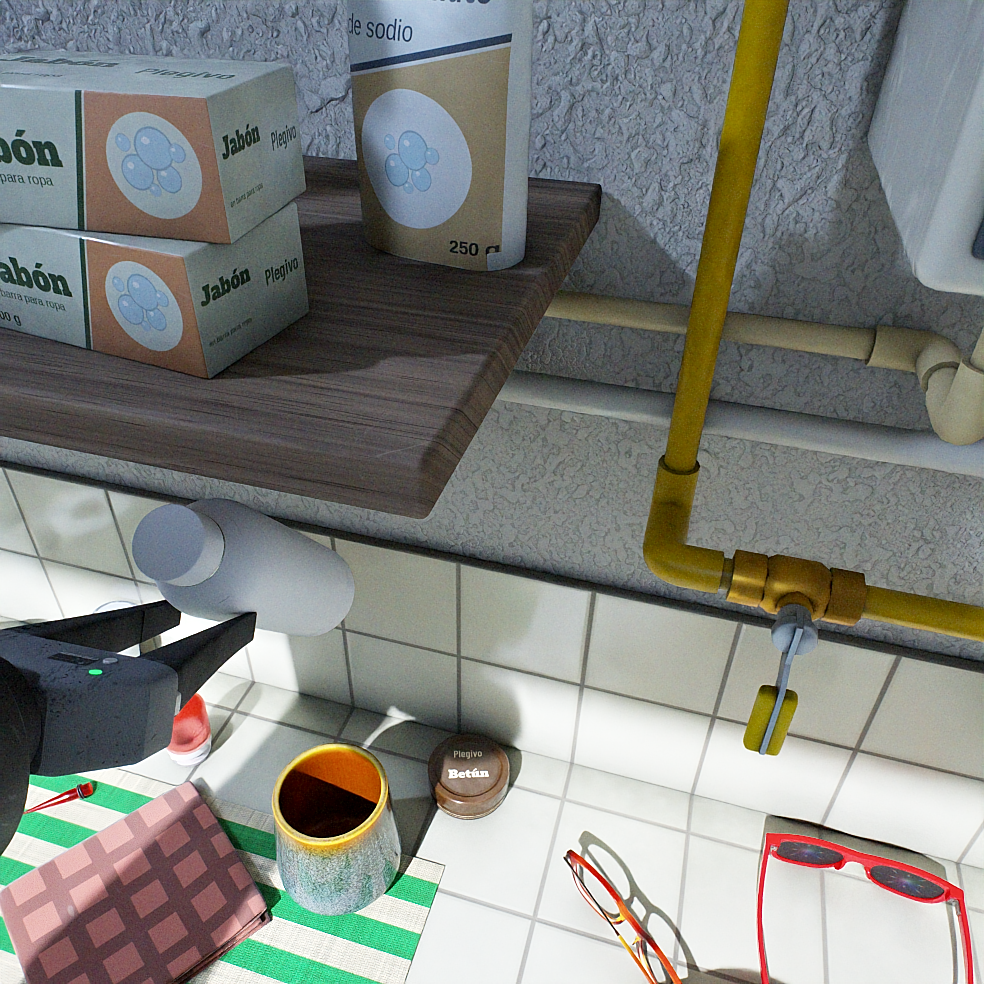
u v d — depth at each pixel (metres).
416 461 0.232
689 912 0.646
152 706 0.327
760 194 0.444
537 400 0.525
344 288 0.332
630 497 0.581
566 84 0.440
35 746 0.302
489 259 0.346
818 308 0.469
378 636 0.731
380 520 0.665
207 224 0.248
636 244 0.478
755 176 0.439
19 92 0.236
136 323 0.266
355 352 0.286
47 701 0.304
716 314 0.434
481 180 0.328
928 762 0.627
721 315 0.436
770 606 0.455
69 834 0.689
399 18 0.309
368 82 0.326
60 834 0.689
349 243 0.374
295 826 0.674
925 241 0.254
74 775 0.735
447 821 0.707
